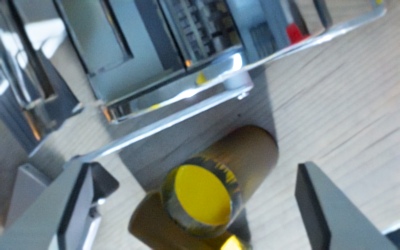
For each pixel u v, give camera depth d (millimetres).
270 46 266
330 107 504
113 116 294
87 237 694
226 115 560
